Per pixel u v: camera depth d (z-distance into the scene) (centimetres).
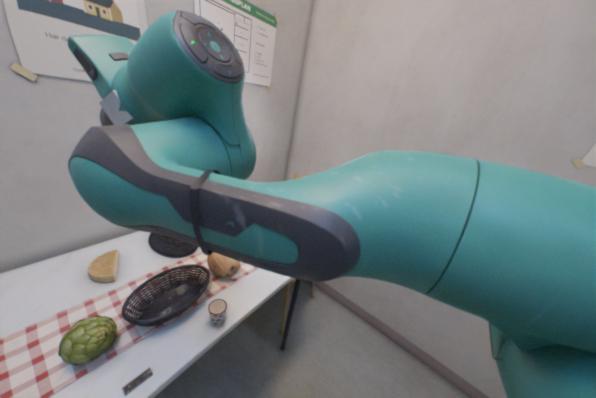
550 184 12.8
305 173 155.2
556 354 14.9
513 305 12.4
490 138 92.9
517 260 11.7
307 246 13.4
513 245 11.8
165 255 83.7
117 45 27.7
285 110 138.2
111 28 66.8
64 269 72.7
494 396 119.6
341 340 142.1
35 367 50.3
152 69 20.5
